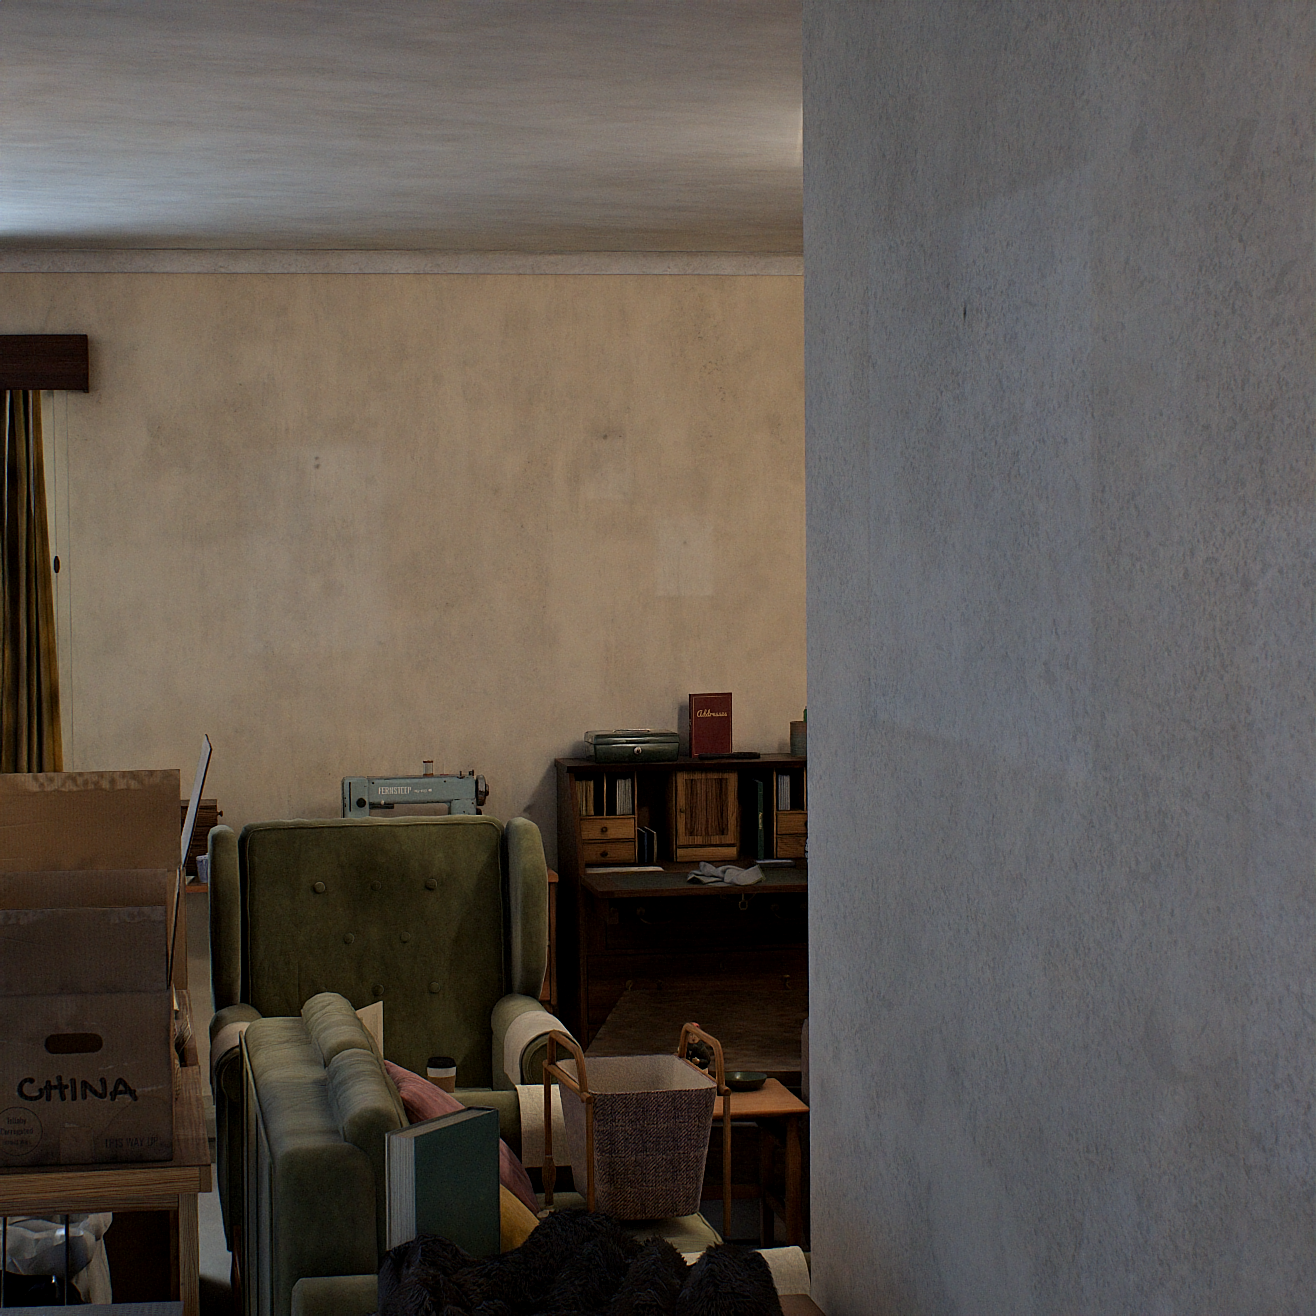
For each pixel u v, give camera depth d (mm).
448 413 8708
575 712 8809
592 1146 5419
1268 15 1807
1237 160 1862
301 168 6561
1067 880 2228
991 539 2410
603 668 8818
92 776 6472
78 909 4686
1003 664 2383
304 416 8638
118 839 6509
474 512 8733
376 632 8700
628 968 8400
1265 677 1831
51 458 8522
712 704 8774
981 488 2436
